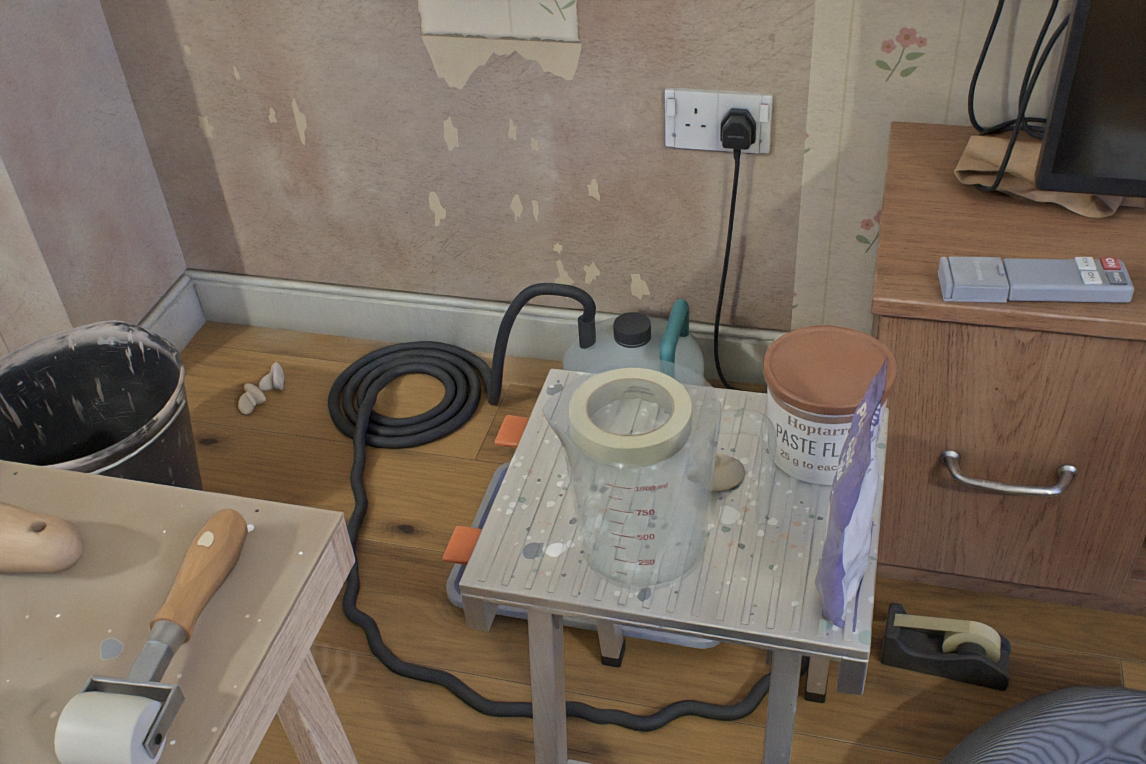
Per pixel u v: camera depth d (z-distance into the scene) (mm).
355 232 1894
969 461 1340
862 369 953
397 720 1418
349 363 1966
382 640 1513
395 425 1819
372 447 1801
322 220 1896
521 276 1866
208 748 543
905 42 1472
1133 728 1187
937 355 1258
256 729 584
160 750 539
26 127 1617
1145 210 1314
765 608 888
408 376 1930
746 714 1381
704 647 1439
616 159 1685
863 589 897
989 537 1407
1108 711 1193
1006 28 1430
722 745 1365
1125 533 1350
